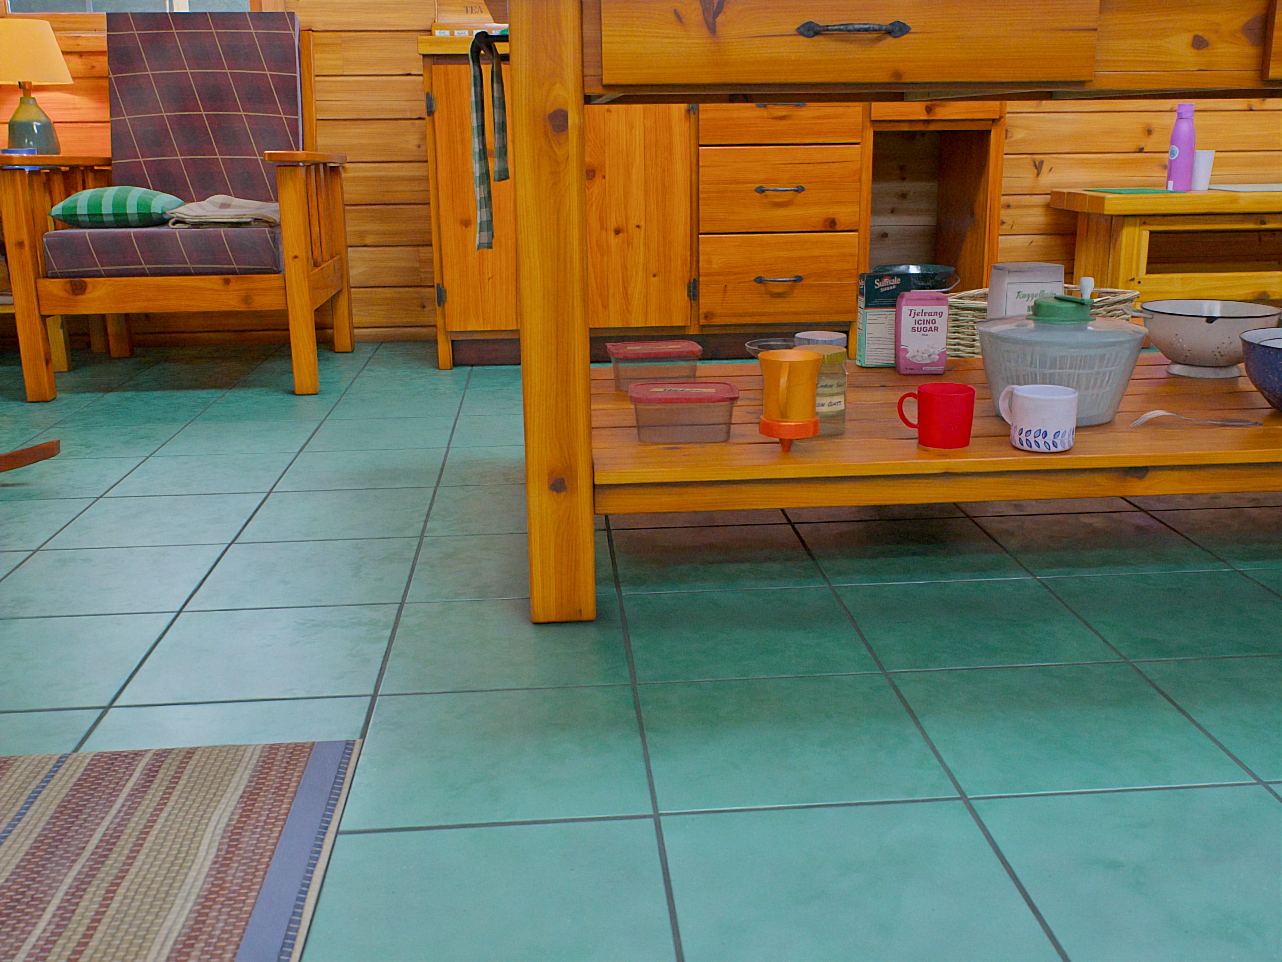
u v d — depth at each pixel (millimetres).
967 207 3885
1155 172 4230
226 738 1442
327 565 2014
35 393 3257
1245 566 1964
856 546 2077
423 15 3913
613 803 1294
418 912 1117
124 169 3670
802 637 1710
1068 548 2056
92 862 1189
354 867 1187
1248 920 1094
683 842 1222
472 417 3042
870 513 2254
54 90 3881
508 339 3708
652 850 1209
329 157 3529
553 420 1689
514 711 1501
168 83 3668
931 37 1594
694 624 1759
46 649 1697
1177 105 3907
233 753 1395
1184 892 1134
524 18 1556
